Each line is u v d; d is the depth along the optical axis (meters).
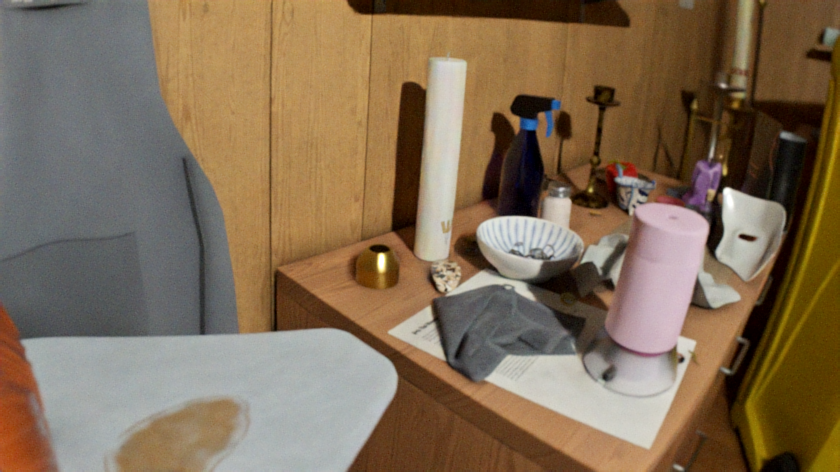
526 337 0.620
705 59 2.005
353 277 0.792
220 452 0.421
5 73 0.506
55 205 0.584
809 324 1.115
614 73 1.402
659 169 1.837
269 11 0.727
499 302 0.684
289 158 0.803
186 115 0.691
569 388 0.537
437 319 0.684
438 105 0.783
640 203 1.004
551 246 0.800
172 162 0.657
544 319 0.666
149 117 0.627
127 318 0.645
